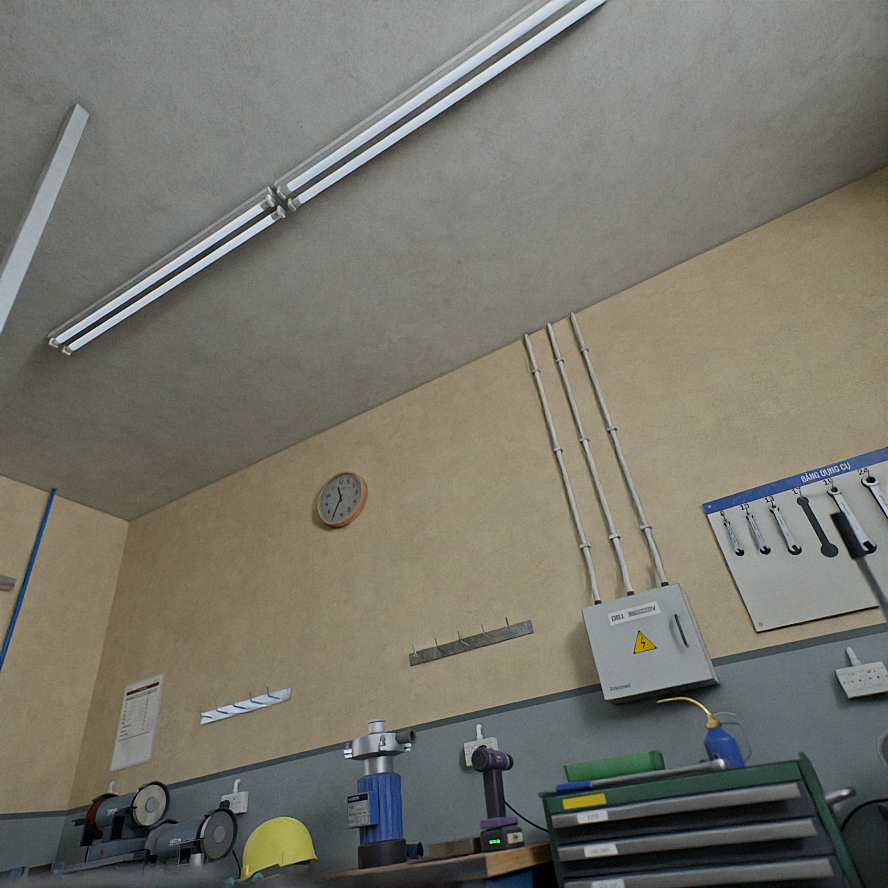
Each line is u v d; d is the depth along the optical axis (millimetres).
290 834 1971
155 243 2259
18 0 1624
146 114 1883
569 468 2471
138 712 3105
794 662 1797
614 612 2003
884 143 2287
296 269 2429
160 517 3809
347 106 1928
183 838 2332
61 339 2507
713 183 2332
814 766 1672
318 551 2981
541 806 1964
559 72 1921
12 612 3162
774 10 1858
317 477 3233
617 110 2046
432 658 2393
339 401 3170
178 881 439
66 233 2187
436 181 2179
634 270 2651
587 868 1426
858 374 2072
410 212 2272
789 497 1992
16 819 2865
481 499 2624
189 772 2766
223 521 3471
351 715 2470
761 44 1934
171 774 2814
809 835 1236
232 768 2654
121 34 1706
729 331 2387
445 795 2134
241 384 2967
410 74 1872
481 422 2822
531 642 2223
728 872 1272
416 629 2495
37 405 2925
